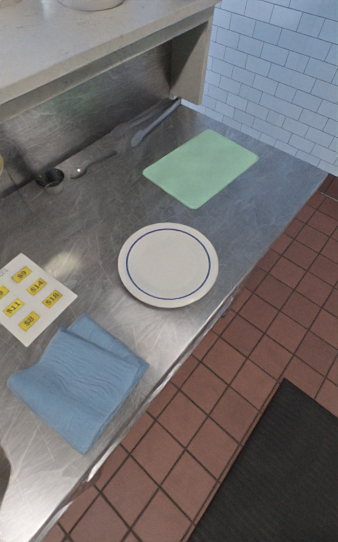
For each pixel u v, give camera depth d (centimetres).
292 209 59.5
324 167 176.5
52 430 38.0
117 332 45.2
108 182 63.2
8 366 42.3
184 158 67.5
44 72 41.5
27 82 40.5
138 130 73.5
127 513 102.1
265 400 122.4
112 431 38.0
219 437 114.8
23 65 41.7
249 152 68.9
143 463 110.0
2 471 35.6
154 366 42.5
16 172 60.4
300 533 99.1
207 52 70.1
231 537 98.3
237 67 171.6
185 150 69.0
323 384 125.8
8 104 41.7
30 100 43.8
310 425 116.5
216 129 74.1
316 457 110.8
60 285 49.4
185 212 58.7
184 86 79.3
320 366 129.8
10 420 38.6
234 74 175.5
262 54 158.1
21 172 61.3
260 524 100.2
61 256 52.7
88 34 47.6
